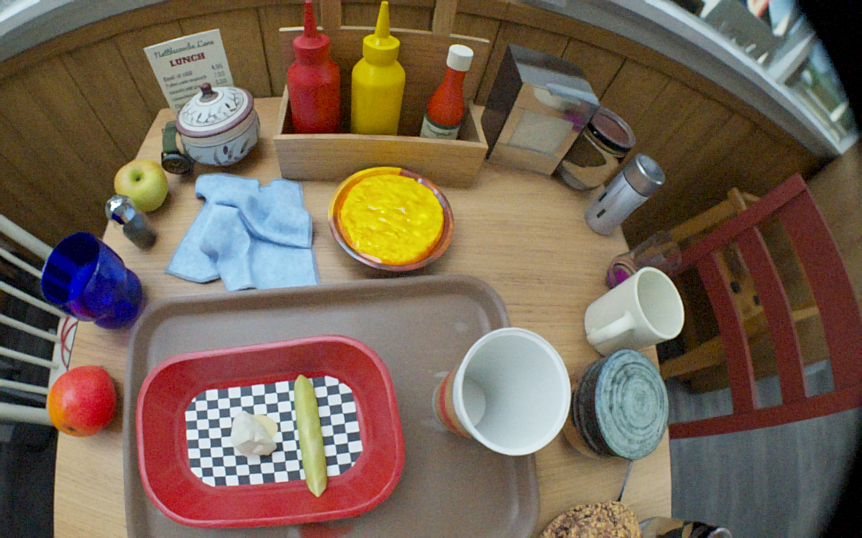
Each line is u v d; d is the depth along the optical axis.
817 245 0.220
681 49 0.355
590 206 0.396
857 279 0.281
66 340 0.630
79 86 0.492
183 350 0.332
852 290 0.155
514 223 0.400
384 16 0.248
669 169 0.644
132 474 0.266
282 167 0.396
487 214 0.405
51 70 0.437
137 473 0.271
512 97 0.339
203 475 0.279
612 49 0.399
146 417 0.266
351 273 0.371
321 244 0.385
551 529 0.238
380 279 0.344
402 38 0.303
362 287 0.342
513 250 0.385
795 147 0.388
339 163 0.390
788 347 0.276
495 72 0.509
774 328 0.311
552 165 0.413
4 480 0.837
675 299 0.263
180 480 0.267
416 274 0.371
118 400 0.311
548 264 0.378
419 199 0.371
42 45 0.375
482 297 0.346
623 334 0.282
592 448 0.243
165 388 0.287
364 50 0.282
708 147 0.533
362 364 0.297
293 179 0.417
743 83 0.344
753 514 0.713
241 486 0.278
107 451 0.289
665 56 0.375
